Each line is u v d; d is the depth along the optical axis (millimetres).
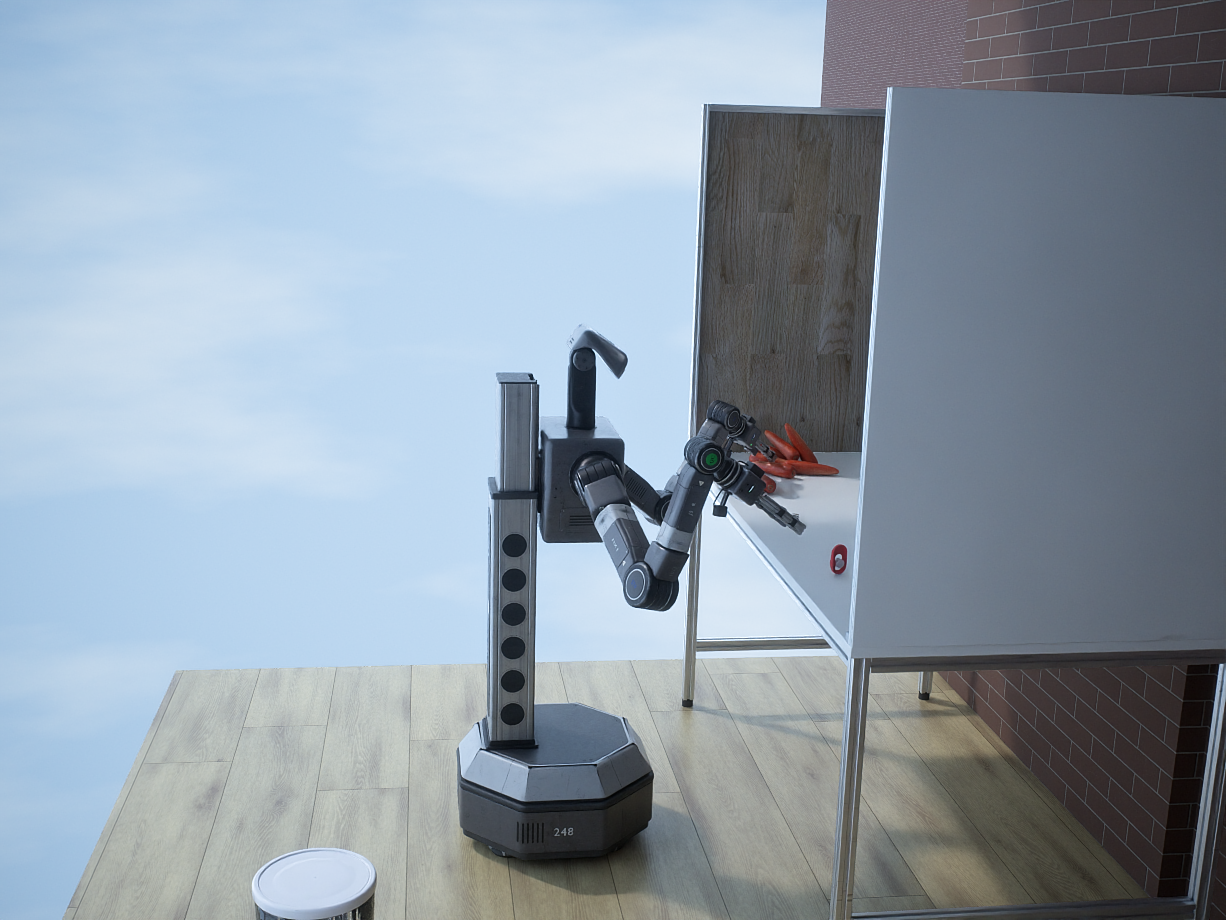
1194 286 2571
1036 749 3969
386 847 3490
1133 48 3413
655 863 3449
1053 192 2492
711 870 3424
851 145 4095
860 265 4184
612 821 3404
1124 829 3471
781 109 4028
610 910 3235
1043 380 2574
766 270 4148
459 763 3556
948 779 3950
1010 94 2440
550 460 3253
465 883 3333
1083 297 2546
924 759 4074
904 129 2429
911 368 2534
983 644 2685
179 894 3251
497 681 3432
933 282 2501
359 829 3576
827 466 3996
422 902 3246
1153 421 2623
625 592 2974
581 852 3398
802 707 4423
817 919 3221
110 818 3596
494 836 3414
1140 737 3392
